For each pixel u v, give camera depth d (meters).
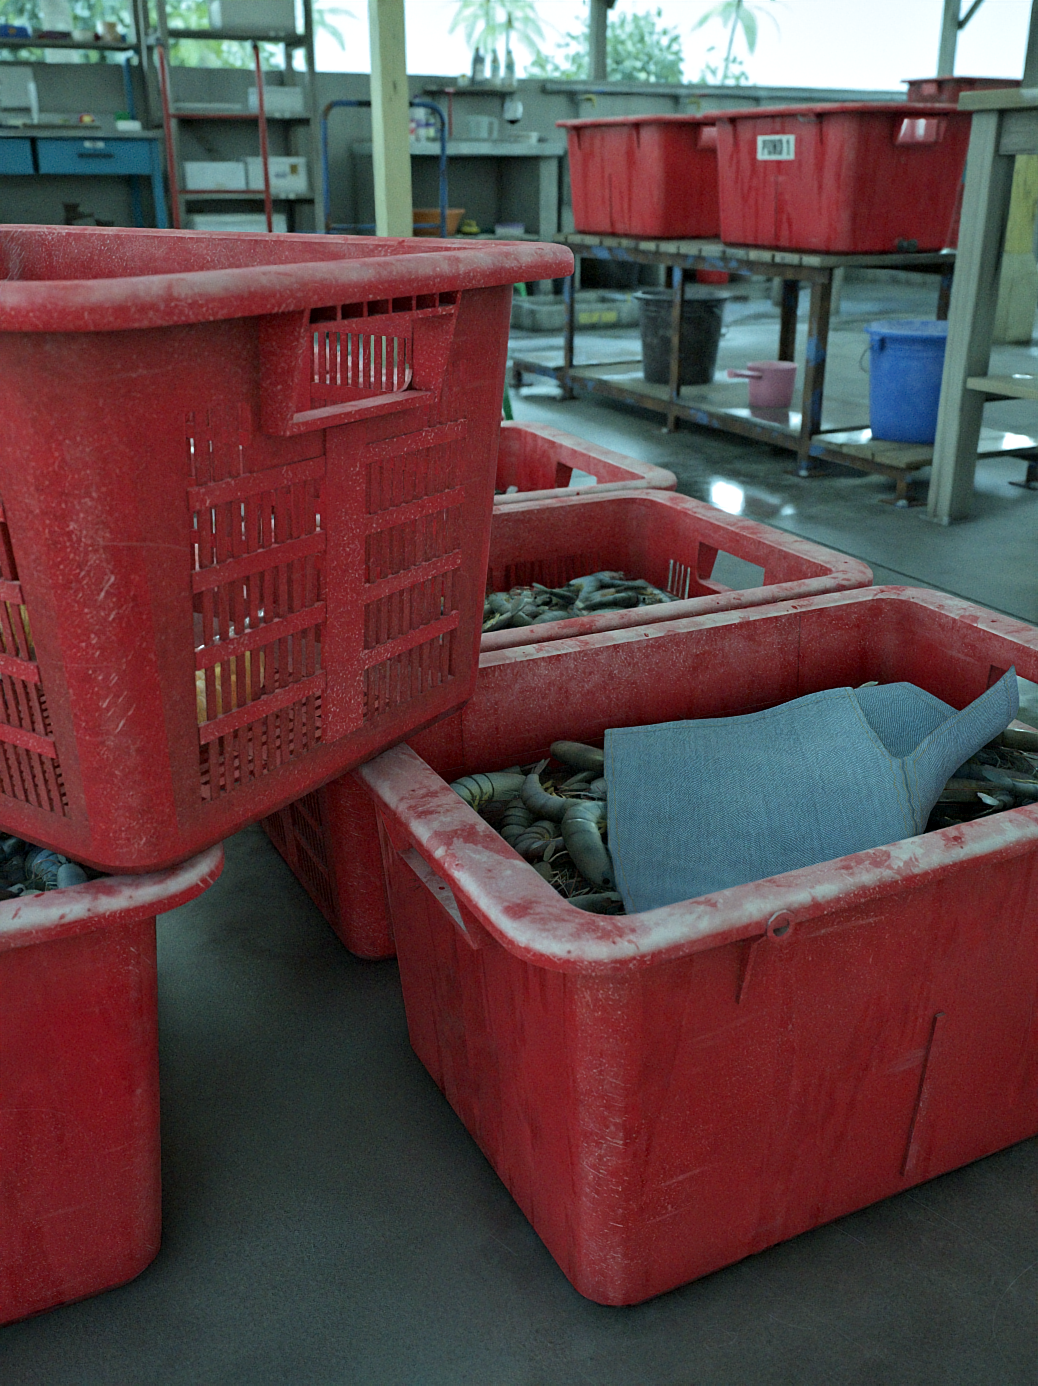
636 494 1.580
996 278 2.548
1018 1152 0.978
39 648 0.662
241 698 0.728
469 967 0.881
